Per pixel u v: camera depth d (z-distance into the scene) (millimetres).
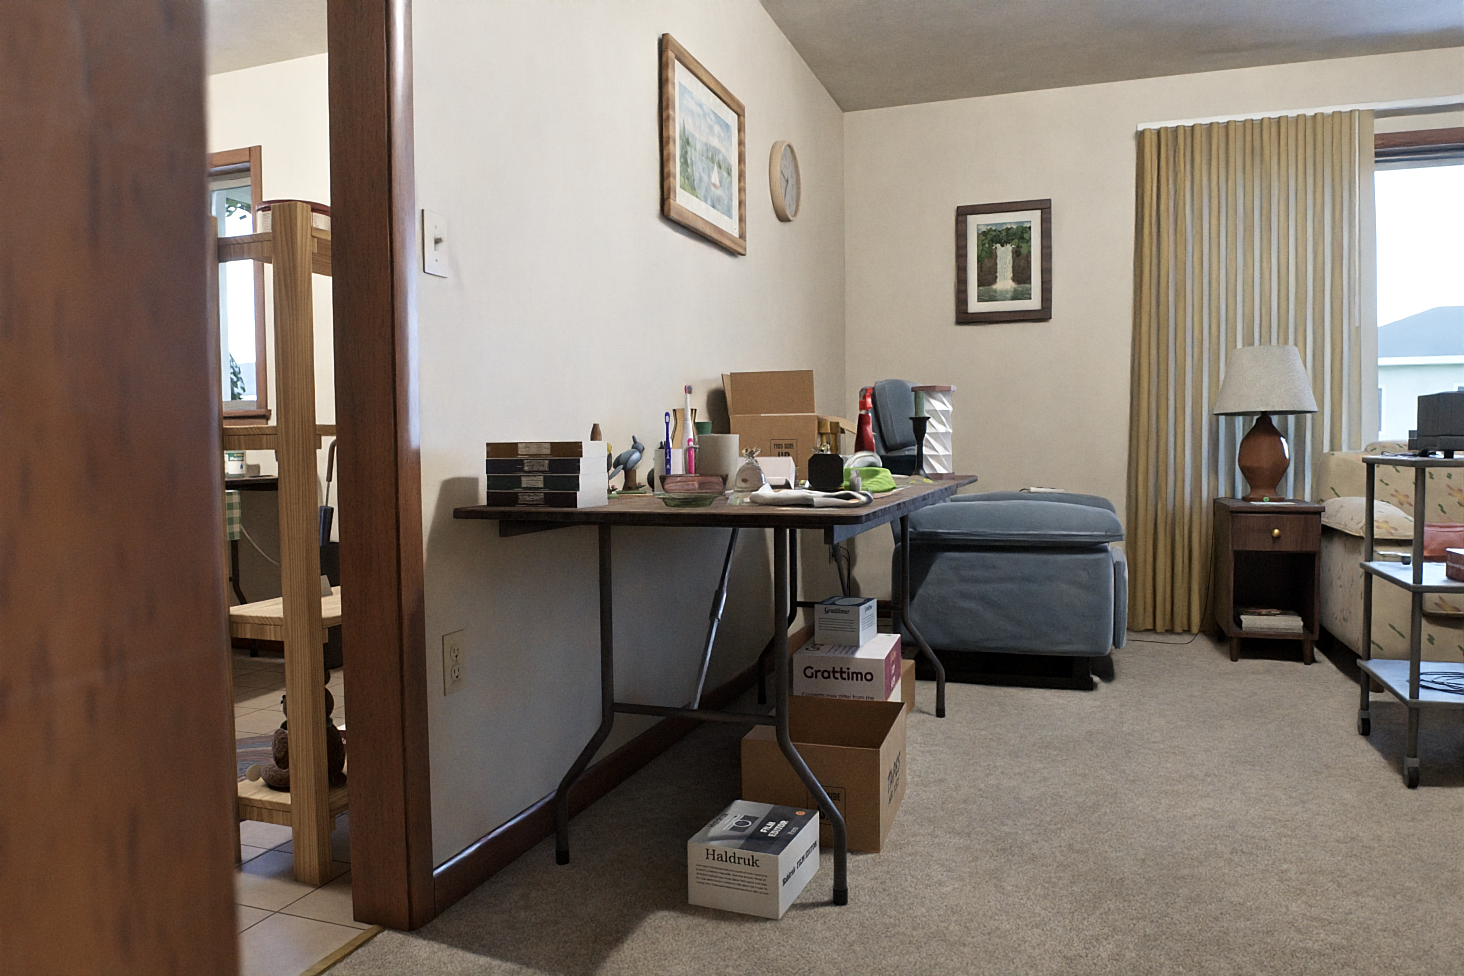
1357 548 3406
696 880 1873
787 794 2158
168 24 145
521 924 1807
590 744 2030
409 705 1765
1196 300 4261
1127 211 4484
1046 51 4119
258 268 4187
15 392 124
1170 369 4377
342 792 2096
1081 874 1979
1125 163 4476
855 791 2113
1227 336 4234
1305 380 3873
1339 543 3618
